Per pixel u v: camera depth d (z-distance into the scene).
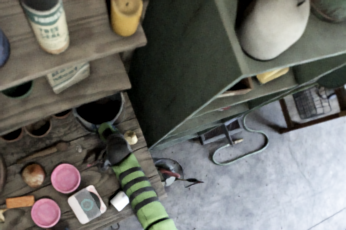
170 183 2.176
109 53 0.575
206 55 0.573
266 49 0.487
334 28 0.578
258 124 2.342
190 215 2.252
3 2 0.495
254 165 2.371
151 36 0.795
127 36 0.573
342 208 2.731
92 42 0.554
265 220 2.462
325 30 0.571
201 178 2.245
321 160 2.584
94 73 0.835
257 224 2.442
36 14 0.398
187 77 0.702
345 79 1.172
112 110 1.168
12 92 0.699
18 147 1.090
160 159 2.133
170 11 0.624
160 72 0.857
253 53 0.510
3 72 0.511
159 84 0.912
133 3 0.506
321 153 2.576
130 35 0.575
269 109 2.359
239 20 0.495
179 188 2.201
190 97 0.739
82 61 0.561
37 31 0.451
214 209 2.307
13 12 0.502
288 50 0.548
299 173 2.520
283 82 0.966
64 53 0.541
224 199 2.323
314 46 0.567
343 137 2.643
